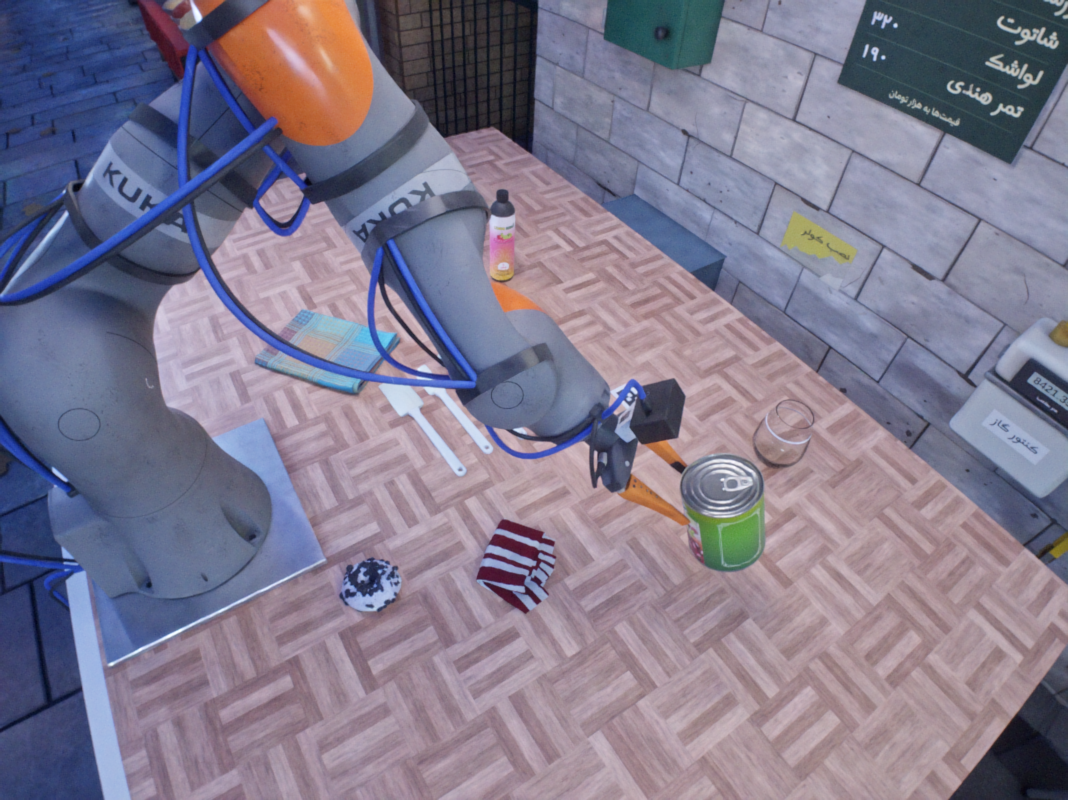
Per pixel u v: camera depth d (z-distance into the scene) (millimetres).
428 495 951
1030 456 1038
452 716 734
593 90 1874
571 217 1523
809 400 1126
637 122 1776
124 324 588
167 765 672
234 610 809
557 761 704
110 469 607
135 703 716
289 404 1065
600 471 680
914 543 924
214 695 732
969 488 1343
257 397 1073
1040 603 856
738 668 787
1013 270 1080
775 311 1639
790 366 1187
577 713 742
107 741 685
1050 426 990
